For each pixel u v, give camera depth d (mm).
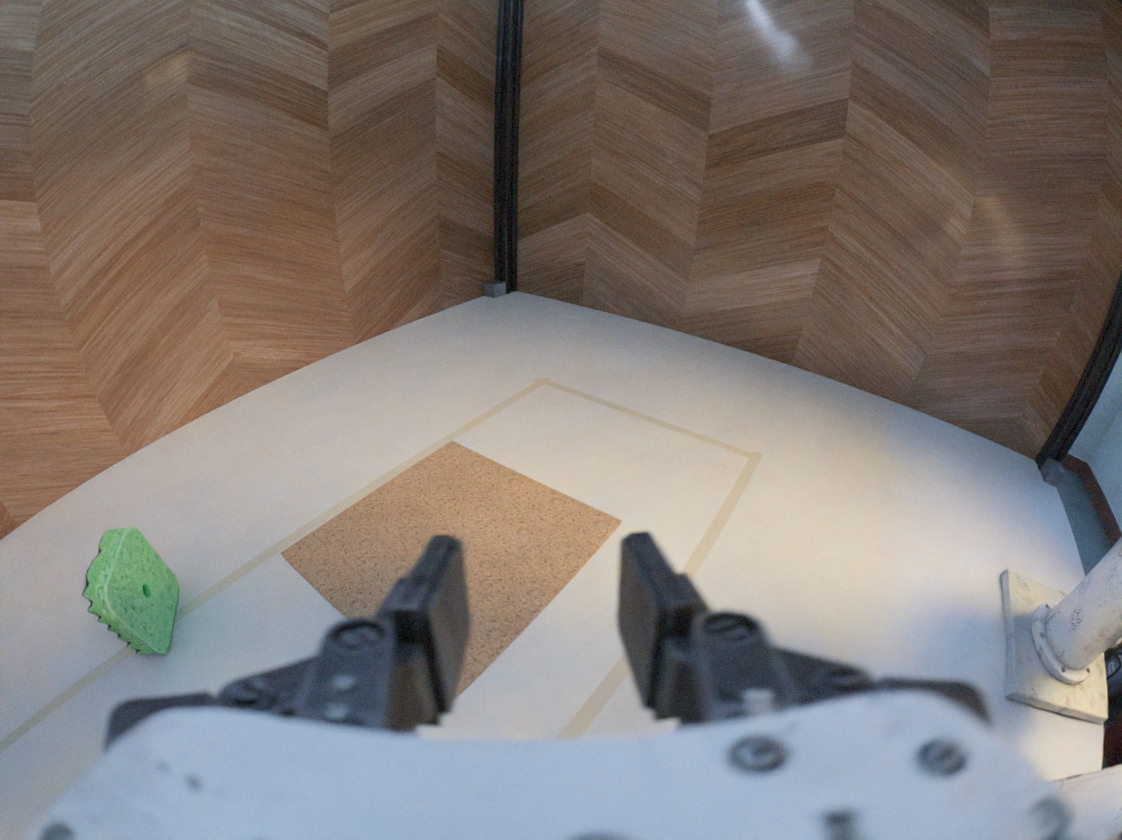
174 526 415
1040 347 504
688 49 599
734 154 678
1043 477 530
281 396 666
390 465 539
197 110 392
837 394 740
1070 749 162
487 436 597
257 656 307
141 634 254
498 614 371
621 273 938
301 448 557
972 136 419
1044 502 482
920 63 398
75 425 420
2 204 213
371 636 66
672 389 722
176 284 498
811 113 561
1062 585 343
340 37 490
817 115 558
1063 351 475
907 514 481
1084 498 1536
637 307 960
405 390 691
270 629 333
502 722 290
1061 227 389
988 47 300
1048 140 328
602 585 407
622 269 932
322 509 468
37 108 186
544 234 991
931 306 611
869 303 680
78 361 401
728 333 873
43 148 229
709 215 769
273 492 483
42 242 293
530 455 567
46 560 321
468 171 869
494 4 663
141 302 461
